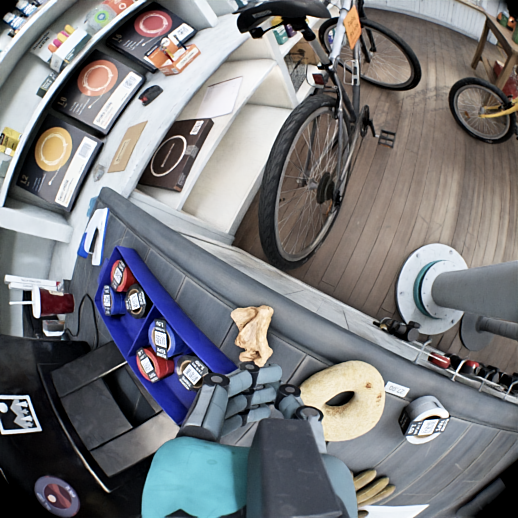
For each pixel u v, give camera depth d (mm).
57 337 541
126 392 318
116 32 434
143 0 316
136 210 383
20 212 406
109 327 300
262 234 594
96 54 442
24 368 161
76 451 123
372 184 1048
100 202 456
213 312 276
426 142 945
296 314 239
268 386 125
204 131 791
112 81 562
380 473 137
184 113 931
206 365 217
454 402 133
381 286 948
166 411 226
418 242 907
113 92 591
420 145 960
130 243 367
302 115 480
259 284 275
